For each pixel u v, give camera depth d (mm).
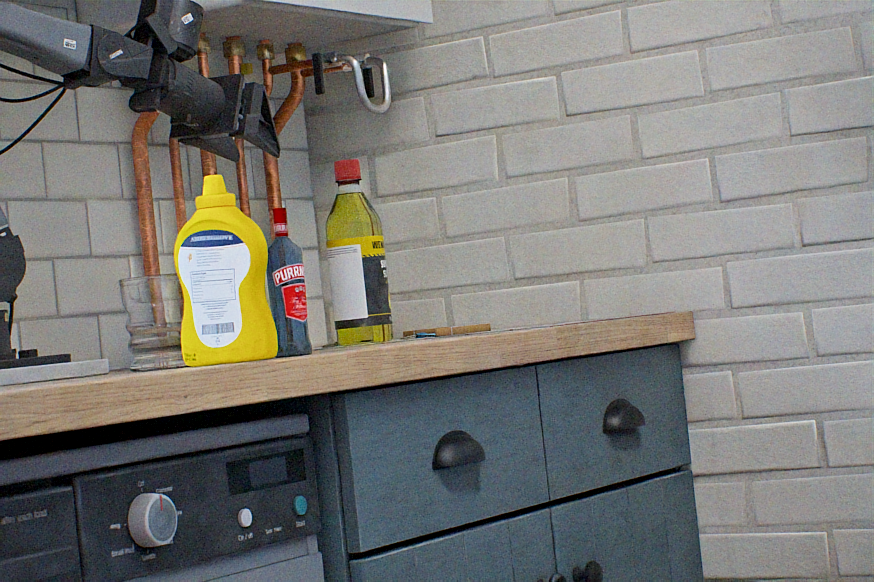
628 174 2920
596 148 2946
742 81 2826
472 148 3052
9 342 2259
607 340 2636
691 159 2871
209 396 1928
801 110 2781
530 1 2993
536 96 2992
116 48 2363
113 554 1880
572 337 2555
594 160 2949
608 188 2937
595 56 2942
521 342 2444
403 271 3123
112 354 2758
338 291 2704
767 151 2809
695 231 2870
